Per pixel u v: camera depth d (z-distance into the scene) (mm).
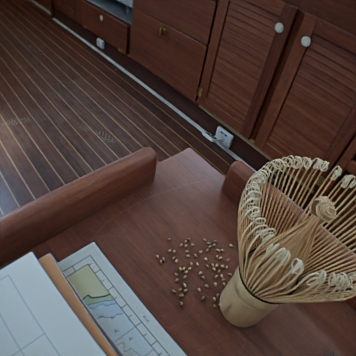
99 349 121
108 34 1720
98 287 171
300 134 1077
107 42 1801
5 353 112
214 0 1082
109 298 168
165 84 1562
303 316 178
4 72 1607
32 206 168
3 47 1811
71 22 2045
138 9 1430
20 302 128
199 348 158
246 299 144
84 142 1309
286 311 179
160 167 247
